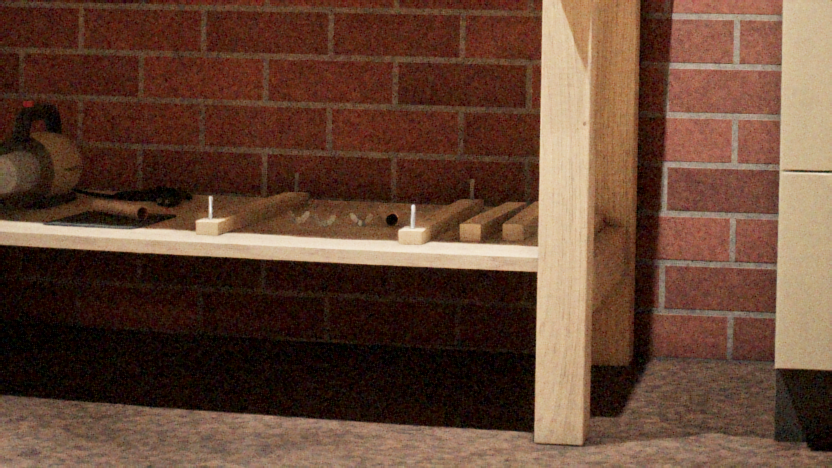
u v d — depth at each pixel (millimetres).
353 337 2812
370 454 2095
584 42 2157
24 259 2917
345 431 2210
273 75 2842
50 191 2582
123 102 2888
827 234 2113
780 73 2696
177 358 2654
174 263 2869
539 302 2163
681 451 2133
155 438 2144
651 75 2732
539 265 2164
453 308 2783
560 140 2161
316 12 2830
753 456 2110
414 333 2794
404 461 2065
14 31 2925
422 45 2798
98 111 2896
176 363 2616
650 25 2733
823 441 2180
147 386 2446
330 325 2820
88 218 2453
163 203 2649
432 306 2790
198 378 2511
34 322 2913
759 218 2699
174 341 2793
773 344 2692
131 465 2009
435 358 2705
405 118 2801
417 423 2264
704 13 2718
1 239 2304
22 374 2497
